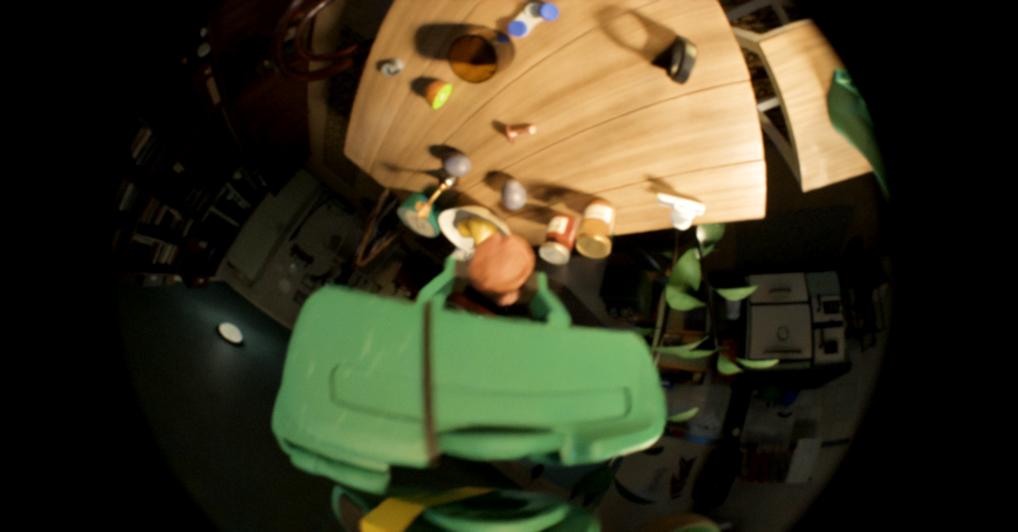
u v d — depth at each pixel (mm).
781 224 686
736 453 640
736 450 665
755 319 829
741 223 894
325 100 1320
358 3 530
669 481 981
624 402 101
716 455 747
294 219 2753
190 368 455
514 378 95
